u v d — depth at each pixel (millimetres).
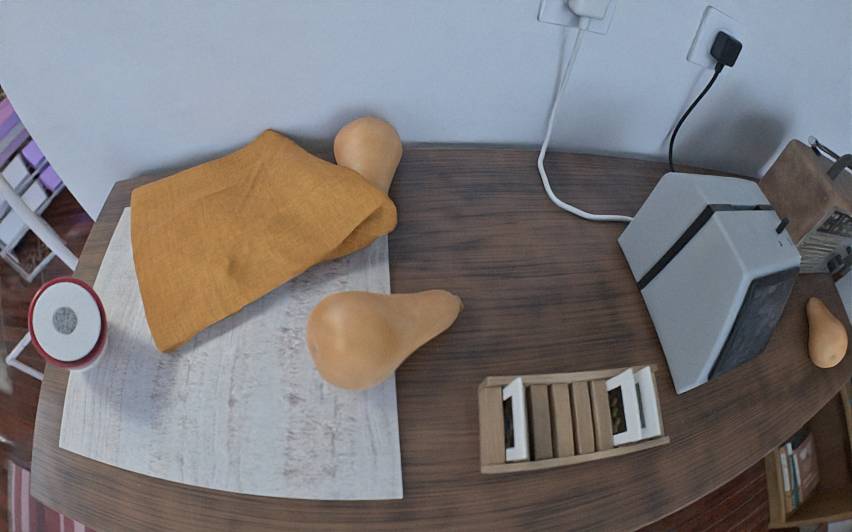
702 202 205
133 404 226
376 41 308
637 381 213
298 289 293
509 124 405
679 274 239
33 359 923
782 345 256
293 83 339
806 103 295
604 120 394
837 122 298
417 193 359
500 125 406
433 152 396
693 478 197
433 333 250
